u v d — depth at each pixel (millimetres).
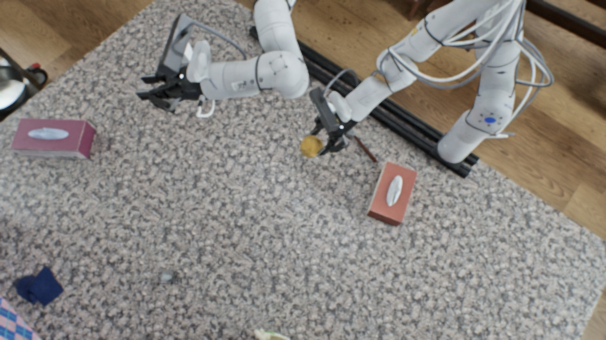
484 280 1147
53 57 2303
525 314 1112
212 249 1174
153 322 1094
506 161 2070
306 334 1086
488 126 1016
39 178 1257
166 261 1159
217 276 1144
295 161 1289
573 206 1977
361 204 1234
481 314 1110
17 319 1073
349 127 1040
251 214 1218
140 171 1270
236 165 1281
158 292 1125
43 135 1223
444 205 1235
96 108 1360
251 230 1198
